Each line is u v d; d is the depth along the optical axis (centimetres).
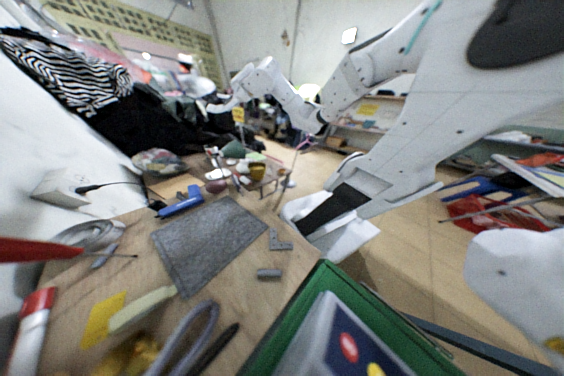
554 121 174.2
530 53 10.9
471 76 14.1
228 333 16.3
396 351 16.2
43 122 44.7
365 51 21.6
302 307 19.0
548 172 94.1
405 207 135.4
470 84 14.3
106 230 23.9
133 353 13.3
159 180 83.0
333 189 44.8
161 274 20.9
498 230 18.4
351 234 66.8
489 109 14.0
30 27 100.0
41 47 60.9
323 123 47.0
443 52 14.9
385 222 114.8
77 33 397.8
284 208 78.8
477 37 12.5
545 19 10.0
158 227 27.9
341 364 12.3
